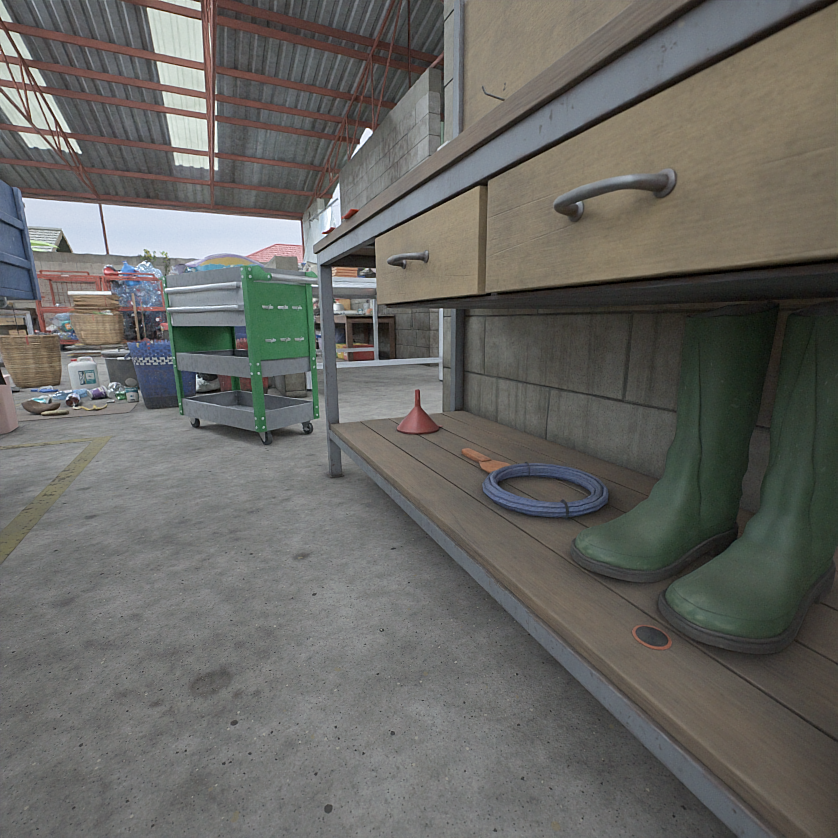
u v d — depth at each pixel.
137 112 7.105
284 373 2.019
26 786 0.535
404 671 0.706
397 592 0.911
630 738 0.590
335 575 0.974
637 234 0.377
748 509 0.829
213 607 0.868
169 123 7.435
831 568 0.564
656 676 0.442
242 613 0.850
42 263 9.187
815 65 0.260
